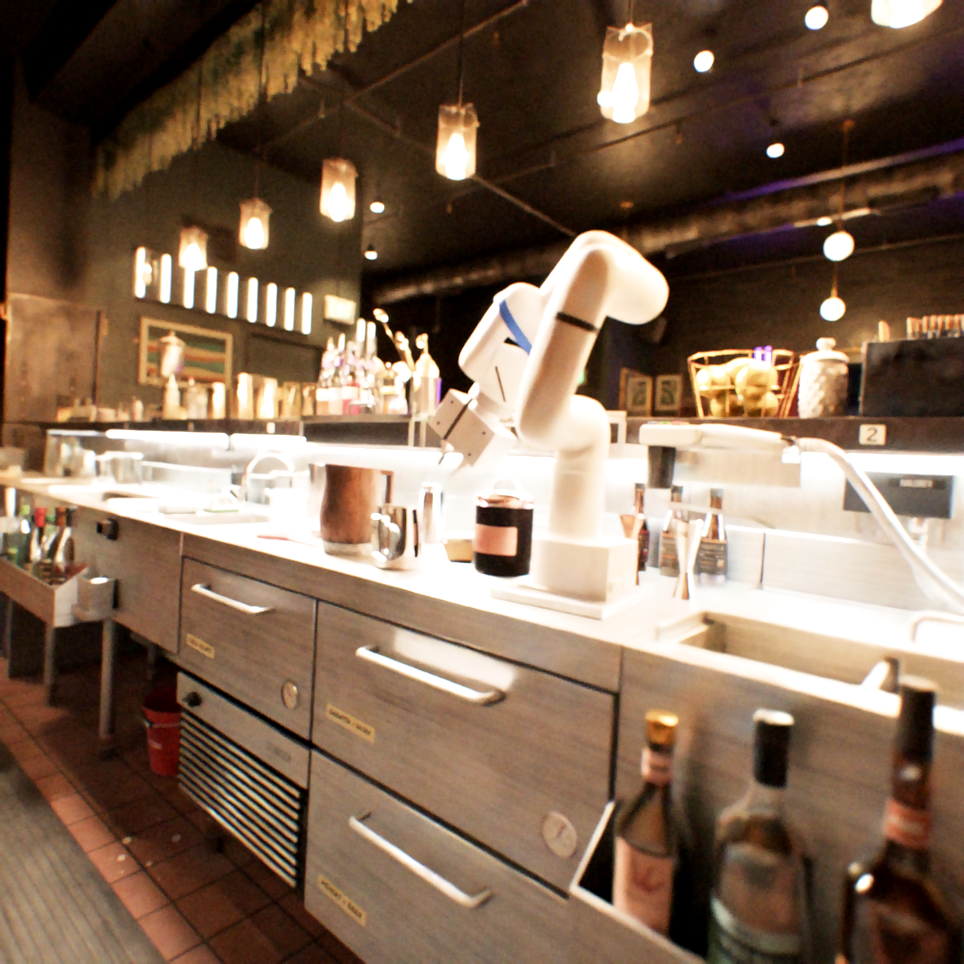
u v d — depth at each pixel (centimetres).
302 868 113.5
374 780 100.8
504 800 81.7
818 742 57.3
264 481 221.6
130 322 486.8
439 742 89.7
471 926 85.2
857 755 55.3
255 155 550.1
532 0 332.2
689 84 415.9
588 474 88.1
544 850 77.4
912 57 377.3
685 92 424.9
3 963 114.6
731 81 410.2
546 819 77.1
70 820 158.9
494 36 379.0
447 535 121.1
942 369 87.0
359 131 499.7
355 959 119.9
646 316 85.1
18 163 427.1
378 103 458.3
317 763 109.2
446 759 88.7
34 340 435.5
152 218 494.6
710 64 360.9
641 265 80.4
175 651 146.9
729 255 739.5
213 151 528.2
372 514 120.9
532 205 626.1
